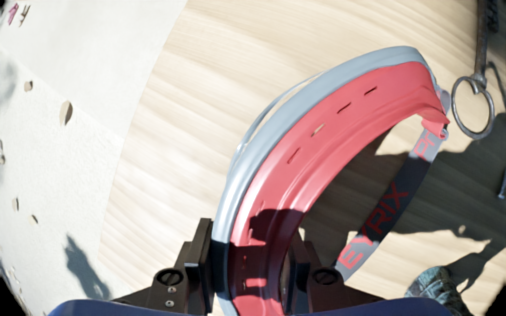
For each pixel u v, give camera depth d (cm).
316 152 8.7
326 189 15.4
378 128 8.5
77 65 123.7
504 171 12.1
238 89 16.7
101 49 118.7
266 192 8.9
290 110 8.8
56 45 131.7
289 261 8.5
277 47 16.2
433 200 13.7
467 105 13.1
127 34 114.3
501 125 12.2
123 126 113.0
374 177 14.7
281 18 16.1
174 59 17.9
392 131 14.5
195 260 8.1
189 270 8.0
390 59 8.4
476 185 12.8
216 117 17.0
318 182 8.6
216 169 17.0
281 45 16.1
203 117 17.2
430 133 12.4
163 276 7.4
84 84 121.1
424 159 12.5
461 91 13.2
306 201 8.6
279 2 16.2
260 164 8.9
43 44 137.4
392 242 14.3
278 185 8.9
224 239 9.2
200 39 17.4
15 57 153.1
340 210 15.2
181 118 17.6
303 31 15.8
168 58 18.0
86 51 122.0
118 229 19.0
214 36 17.2
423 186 13.9
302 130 8.7
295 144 8.7
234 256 9.3
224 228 9.2
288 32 16.0
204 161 17.2
